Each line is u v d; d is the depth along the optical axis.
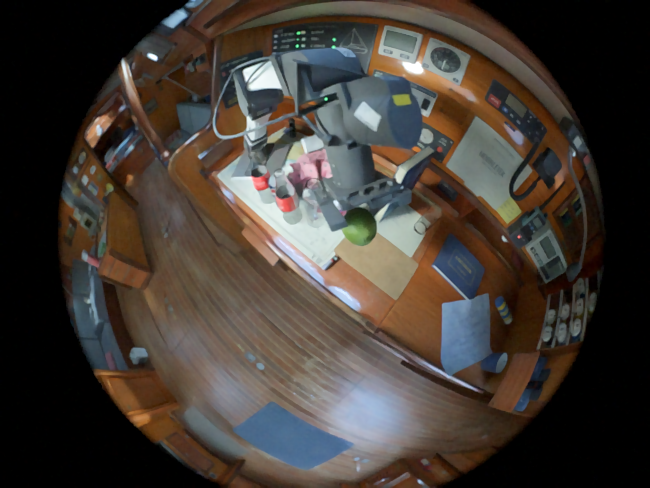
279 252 0.486
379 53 0.276
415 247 0.534
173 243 1.354
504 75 0.108
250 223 0.518
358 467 0.492
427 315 0.447
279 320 1.173
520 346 0.271
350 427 0.791
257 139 0.475
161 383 0.659
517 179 0.250
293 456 0.572
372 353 1.093
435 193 0.595
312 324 1.176
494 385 0.255
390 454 0.572
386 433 0.734
